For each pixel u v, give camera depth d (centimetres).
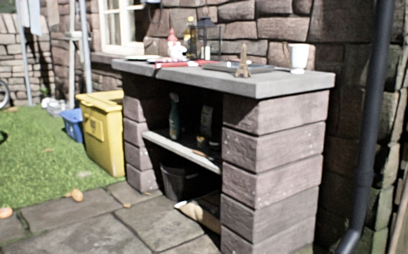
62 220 201.5
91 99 271.4
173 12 253.1
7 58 483.6
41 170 272.6
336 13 154.0
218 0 214.1
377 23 132.6
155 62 193.3
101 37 383.0
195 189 228.1
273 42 185.4
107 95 281.5
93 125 269.7
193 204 198.9
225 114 151.4
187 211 201.8
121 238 184.7
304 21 167.5
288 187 156.2
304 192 166.5
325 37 160.3
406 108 149.6
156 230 192.1
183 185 219.6
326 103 160.6
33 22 421.5
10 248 175.9
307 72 160.5
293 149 153.3
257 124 137.1
